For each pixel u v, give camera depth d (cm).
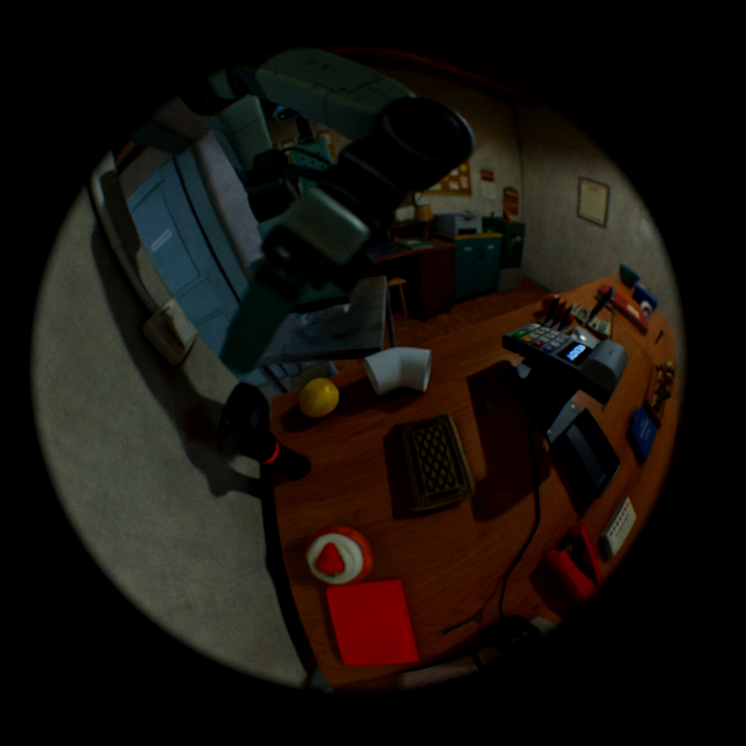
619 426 12.0
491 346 33.5
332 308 53.7
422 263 141.6
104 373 7.9
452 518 17.0
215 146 40.9
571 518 9.5
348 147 7.1
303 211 8.1
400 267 182.9
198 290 100.1
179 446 16.3
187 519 11.7
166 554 6.1
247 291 9.4
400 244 150.6
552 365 16.8
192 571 7.2
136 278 11.9
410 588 11.8
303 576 14.4
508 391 26.3
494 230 145.3
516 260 170.9
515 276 184.6
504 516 14.7
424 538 16.2
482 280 180.3
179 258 79.9
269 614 9.8
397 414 29.2
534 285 199.7
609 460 10.0
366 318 52.1
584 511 8.8
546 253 160.6
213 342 132.0
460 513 17.2
